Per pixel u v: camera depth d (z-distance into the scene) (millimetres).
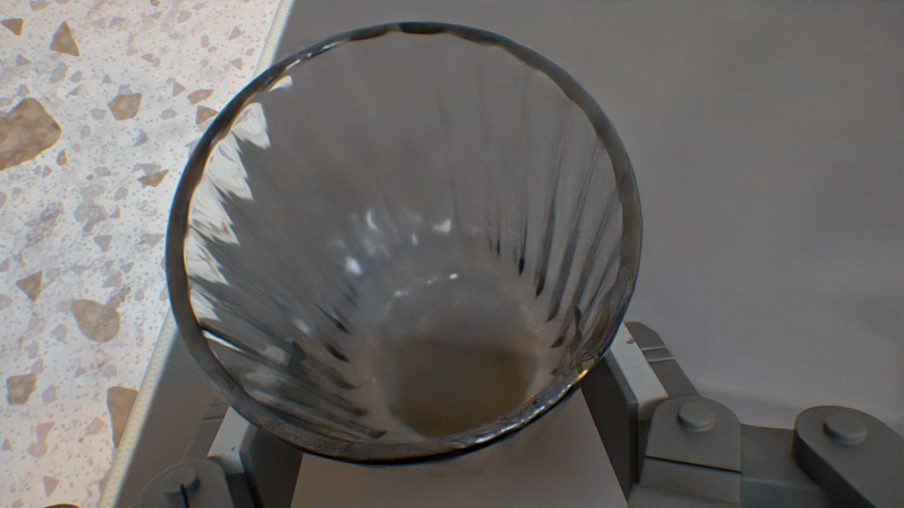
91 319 196
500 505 167
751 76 208
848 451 85
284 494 117
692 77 209
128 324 194
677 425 93
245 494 102
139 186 211
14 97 229
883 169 193
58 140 220
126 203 209
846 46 209
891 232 185
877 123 198
